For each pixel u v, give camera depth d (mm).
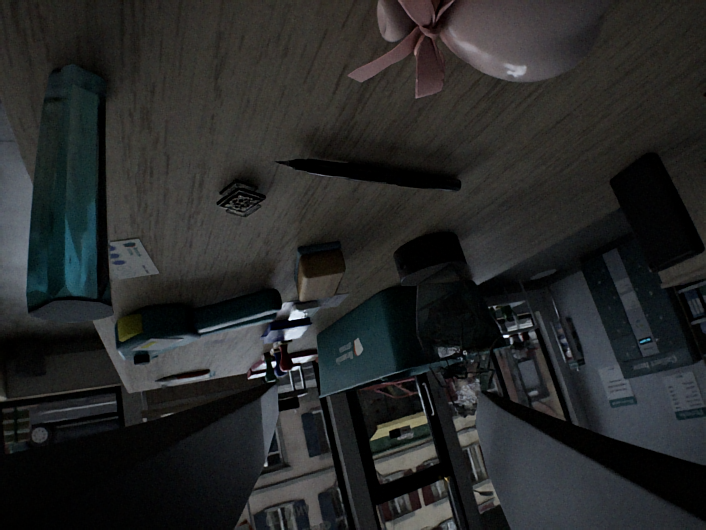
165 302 500
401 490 4489
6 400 3317
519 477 78
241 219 351
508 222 528
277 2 173
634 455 58
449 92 259
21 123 192
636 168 430
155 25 167
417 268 491
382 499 4363
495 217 499
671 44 253
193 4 163
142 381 999
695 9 222
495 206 464
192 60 190
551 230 611
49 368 3527
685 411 4814
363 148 296
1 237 1847
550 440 68
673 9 221
